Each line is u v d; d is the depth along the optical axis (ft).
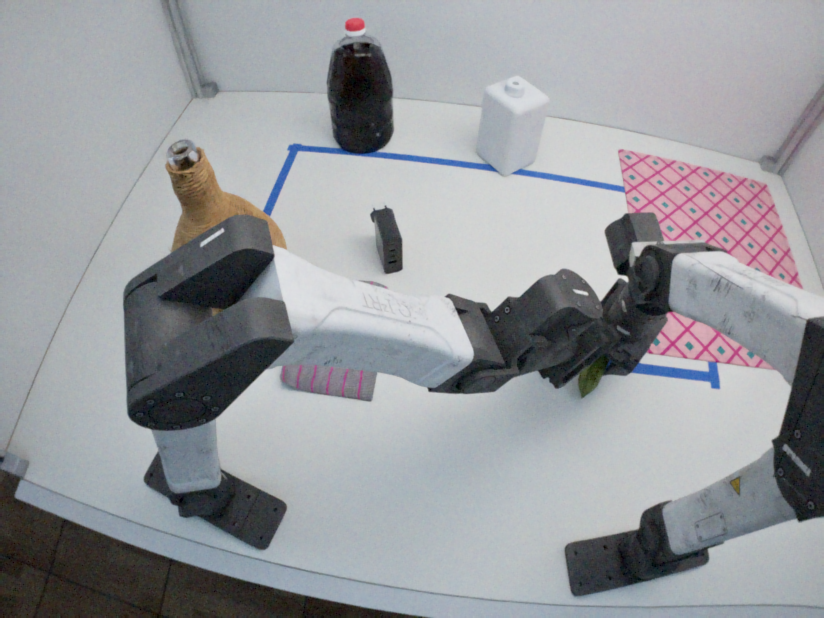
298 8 2.789
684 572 1.771
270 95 3.377
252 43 3.049
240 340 0.809
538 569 1.819
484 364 1.350
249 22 2.901
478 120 3.203
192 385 0.861
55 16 1.886
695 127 3.030
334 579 1.812
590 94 3.024
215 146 3.092
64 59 2.024
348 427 2.135
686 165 3.022
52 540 4.369
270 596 4.264
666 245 1.453
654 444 2.077
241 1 2.760
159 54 2.843
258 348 0.830
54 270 2.302
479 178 2.911
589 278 2.542
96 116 2.401
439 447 2.090
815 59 2.335
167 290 0.922
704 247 1.429
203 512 1.678
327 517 1.933
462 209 2.780
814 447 0.775
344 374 2.235
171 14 2.778
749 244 2.677
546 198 2.834
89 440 2.063
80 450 2.034
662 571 1.591
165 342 0.896
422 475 2.028
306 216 2.754
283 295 0.911
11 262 1.969
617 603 1.727
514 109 2.494
